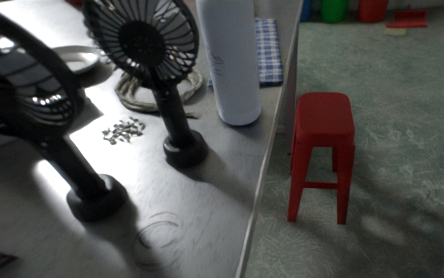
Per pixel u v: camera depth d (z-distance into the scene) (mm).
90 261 324
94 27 308
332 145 926
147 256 324
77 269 318
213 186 389
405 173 1376
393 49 2214
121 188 377
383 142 1526
